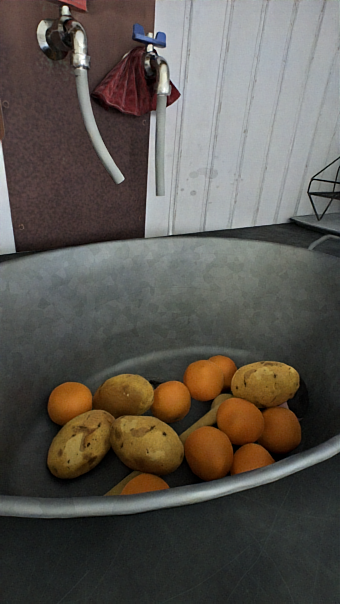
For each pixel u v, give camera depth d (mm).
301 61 699
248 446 370
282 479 191
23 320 422
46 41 412
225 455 354
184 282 594
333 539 164
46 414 447
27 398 423
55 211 511
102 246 508
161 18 495
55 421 422
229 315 620
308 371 537
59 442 357
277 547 158
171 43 518
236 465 359
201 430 375
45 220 507
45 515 143
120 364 557
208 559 151
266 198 812
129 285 547
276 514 173
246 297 613
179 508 171
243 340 622
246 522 168
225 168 692
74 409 415
